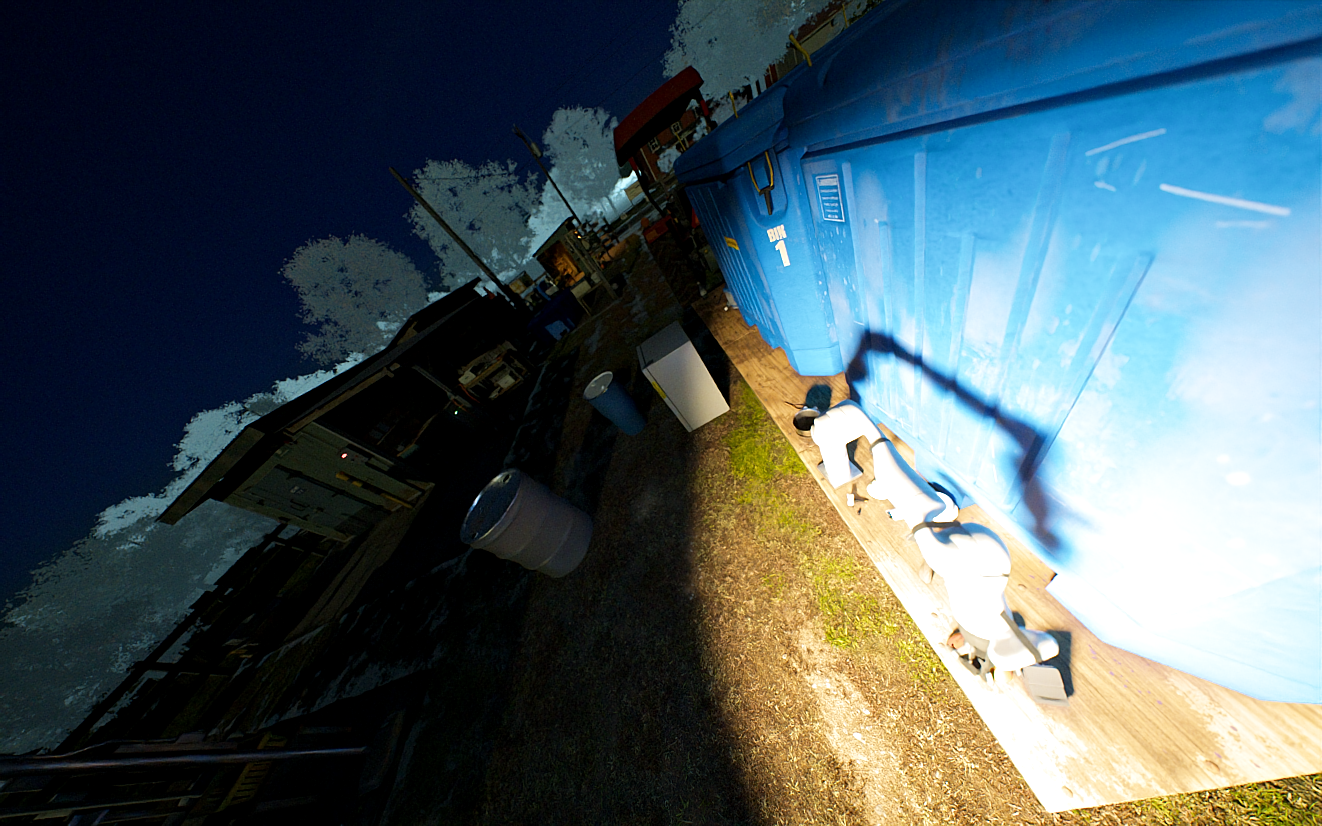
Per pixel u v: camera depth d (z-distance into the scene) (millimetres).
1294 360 238
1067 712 602
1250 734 491
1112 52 235
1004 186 367
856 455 1222
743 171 1021
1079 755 565
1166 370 316
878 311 759
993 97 346
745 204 1087
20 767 1259
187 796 2959
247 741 2246
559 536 2246
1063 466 495
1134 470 396
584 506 2840
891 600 1266
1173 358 306
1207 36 197
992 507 748
